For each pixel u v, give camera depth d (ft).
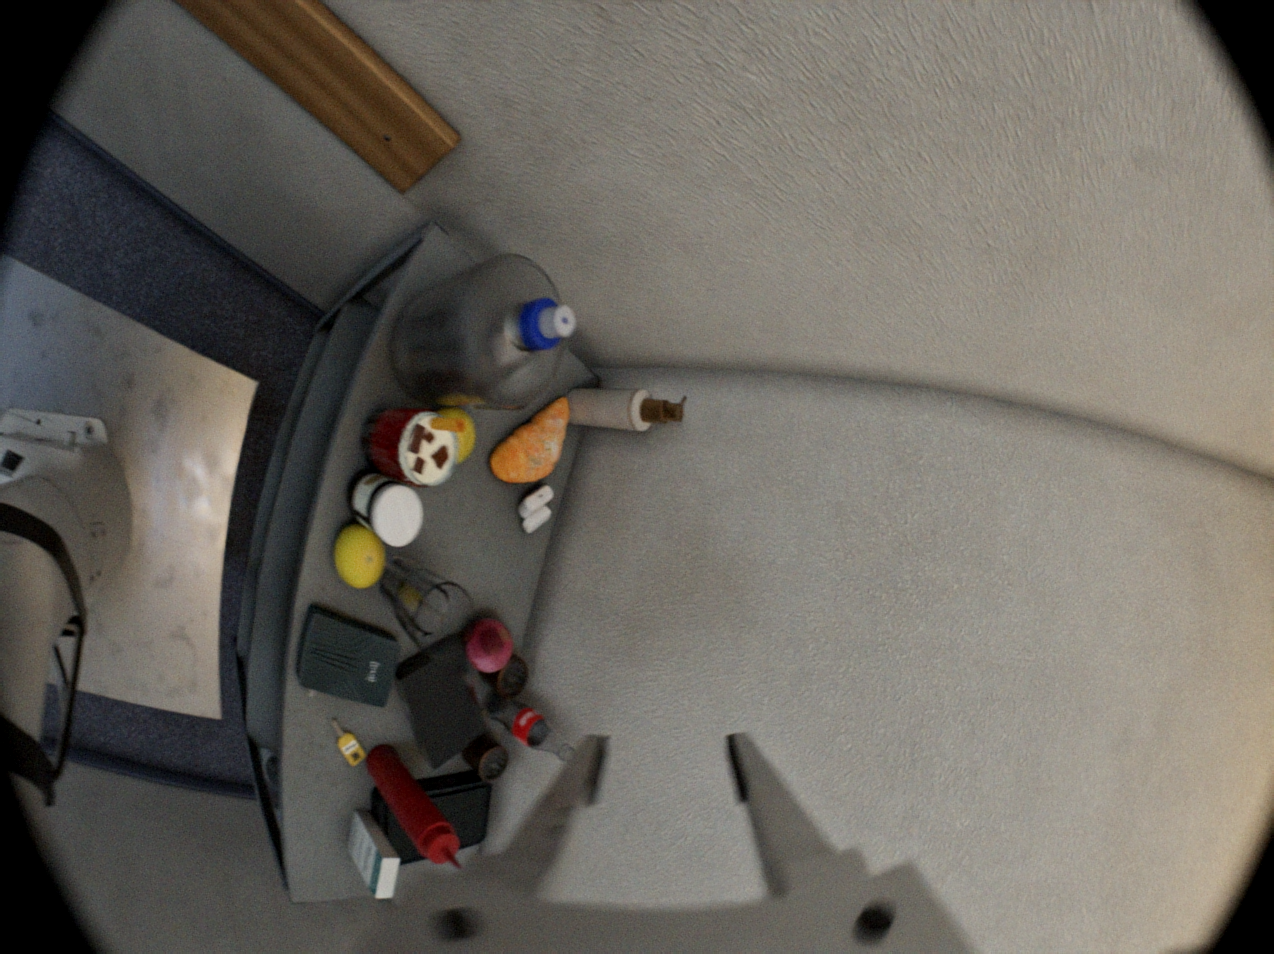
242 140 0.876
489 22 0.661
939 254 0.960
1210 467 0.536
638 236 1.428
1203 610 0.472
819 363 1.776
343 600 1.283
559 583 2.255
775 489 1.816
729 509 1.898
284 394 2.753
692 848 1.479
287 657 1.068
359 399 1.281
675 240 1.394
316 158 1.121
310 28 0.479
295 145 1.015
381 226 1.624
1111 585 0.872
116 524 0.450
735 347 1.914
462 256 1.556
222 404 0.905
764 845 0.256
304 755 1.066
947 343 1.275
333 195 1.383
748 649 1.668
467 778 1.774
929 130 0.636
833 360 1.712
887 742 1.265
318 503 1.176
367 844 1.127
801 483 1.763
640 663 1.886
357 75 0.715
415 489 1.548
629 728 1.809
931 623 1.319
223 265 1.881
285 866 0.864
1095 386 0.916
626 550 2.105
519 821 1.919
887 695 1.327
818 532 1.665
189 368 0.747
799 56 0.628
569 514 2.360
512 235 1.583
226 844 1.352
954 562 1.332
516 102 0.939
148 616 0.605
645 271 1.611
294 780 1.000
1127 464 0.909
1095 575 0.936
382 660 1.360
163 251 1.252
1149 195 0.280
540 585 2.318
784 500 1.781
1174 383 0.557
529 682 2.163
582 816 0.317
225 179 1.099
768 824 0.269
